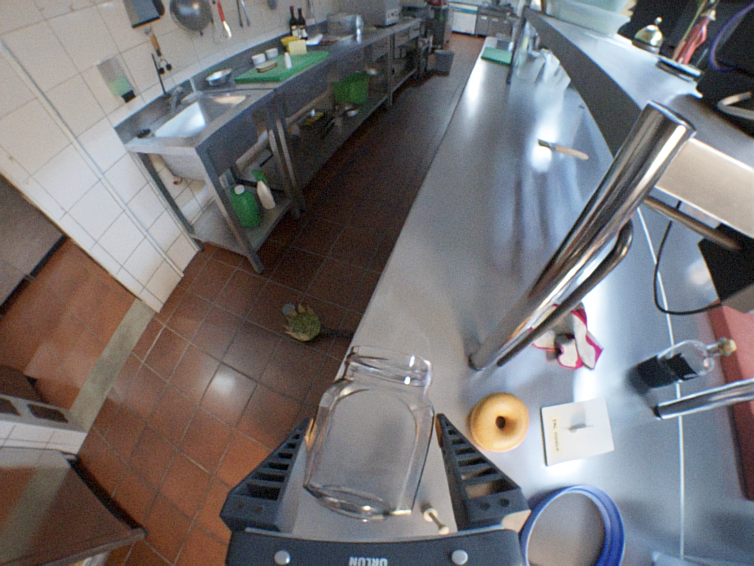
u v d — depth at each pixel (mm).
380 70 2601
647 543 250
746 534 217
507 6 4674
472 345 467
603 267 202
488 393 421
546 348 454
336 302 1454
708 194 116
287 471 120
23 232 1390
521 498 93
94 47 616
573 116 1024
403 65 2873
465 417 403
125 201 1041
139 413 1093
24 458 619
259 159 1844
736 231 179
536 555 270
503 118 928
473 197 663
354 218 1765
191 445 1040
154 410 1111
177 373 1228
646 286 521
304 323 1342
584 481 325
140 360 1250
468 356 457
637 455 332
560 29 340
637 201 128
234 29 1176
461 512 97
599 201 149
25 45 428
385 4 1774
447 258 564
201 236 1458
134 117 903
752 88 124
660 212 198
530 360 447
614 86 148
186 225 1438
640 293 511
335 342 1340
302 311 1371
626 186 126
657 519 266
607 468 330
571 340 432
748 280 159
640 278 534
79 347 1262
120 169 955
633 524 271
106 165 879
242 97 1047
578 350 427
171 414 1111
